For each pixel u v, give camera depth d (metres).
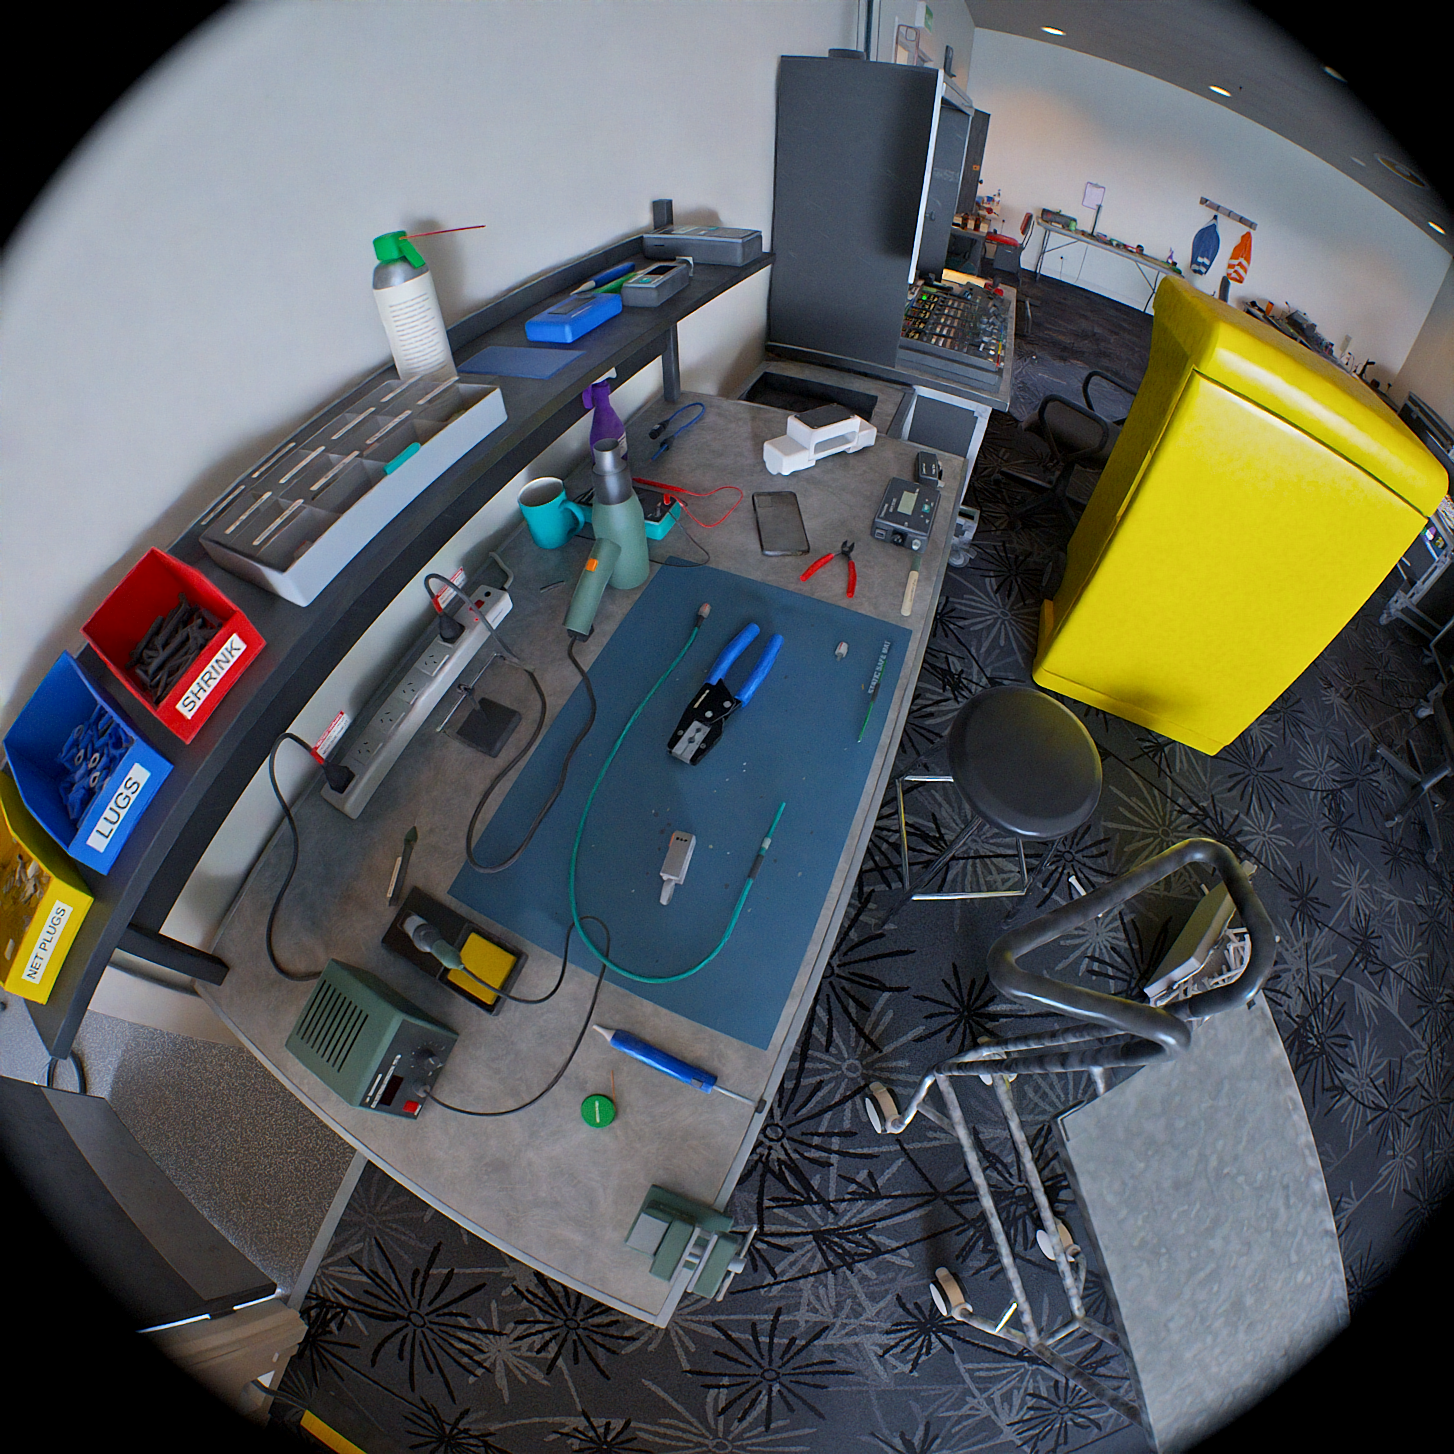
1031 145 4.285
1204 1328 0.271
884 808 1.640
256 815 0.621
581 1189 0.445
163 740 0.309
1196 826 1.583
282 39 0.209
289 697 0.573
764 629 0.839
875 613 0.865
